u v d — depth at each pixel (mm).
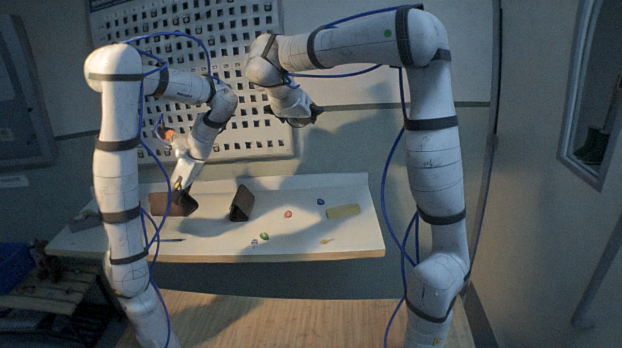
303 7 1160
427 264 569
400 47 445
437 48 450
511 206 1195
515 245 1152
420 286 566
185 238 1171
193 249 1109
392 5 1143
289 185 1453
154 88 659
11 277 1576
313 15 1172
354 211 1234
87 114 1346
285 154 1359
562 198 840
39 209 1589
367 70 624
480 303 1465
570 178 796
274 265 1661
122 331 1812
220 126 853
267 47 629
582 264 729
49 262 1553
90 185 1504
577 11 683
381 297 1742
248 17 1138
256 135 1331
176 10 1159
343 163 1420
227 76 1273
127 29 1185
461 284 558
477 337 1454
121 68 519
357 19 1173
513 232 1174
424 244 1587
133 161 596
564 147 832
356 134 1364
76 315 1722
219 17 1138
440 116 499
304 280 1698
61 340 1545
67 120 1358
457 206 523
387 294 1732
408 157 529
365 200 1327
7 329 1583
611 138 621
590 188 705
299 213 1278
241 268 1678
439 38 447
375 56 481
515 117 1125
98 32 1147
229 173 1454
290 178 1439
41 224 1635
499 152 1292
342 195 1378
